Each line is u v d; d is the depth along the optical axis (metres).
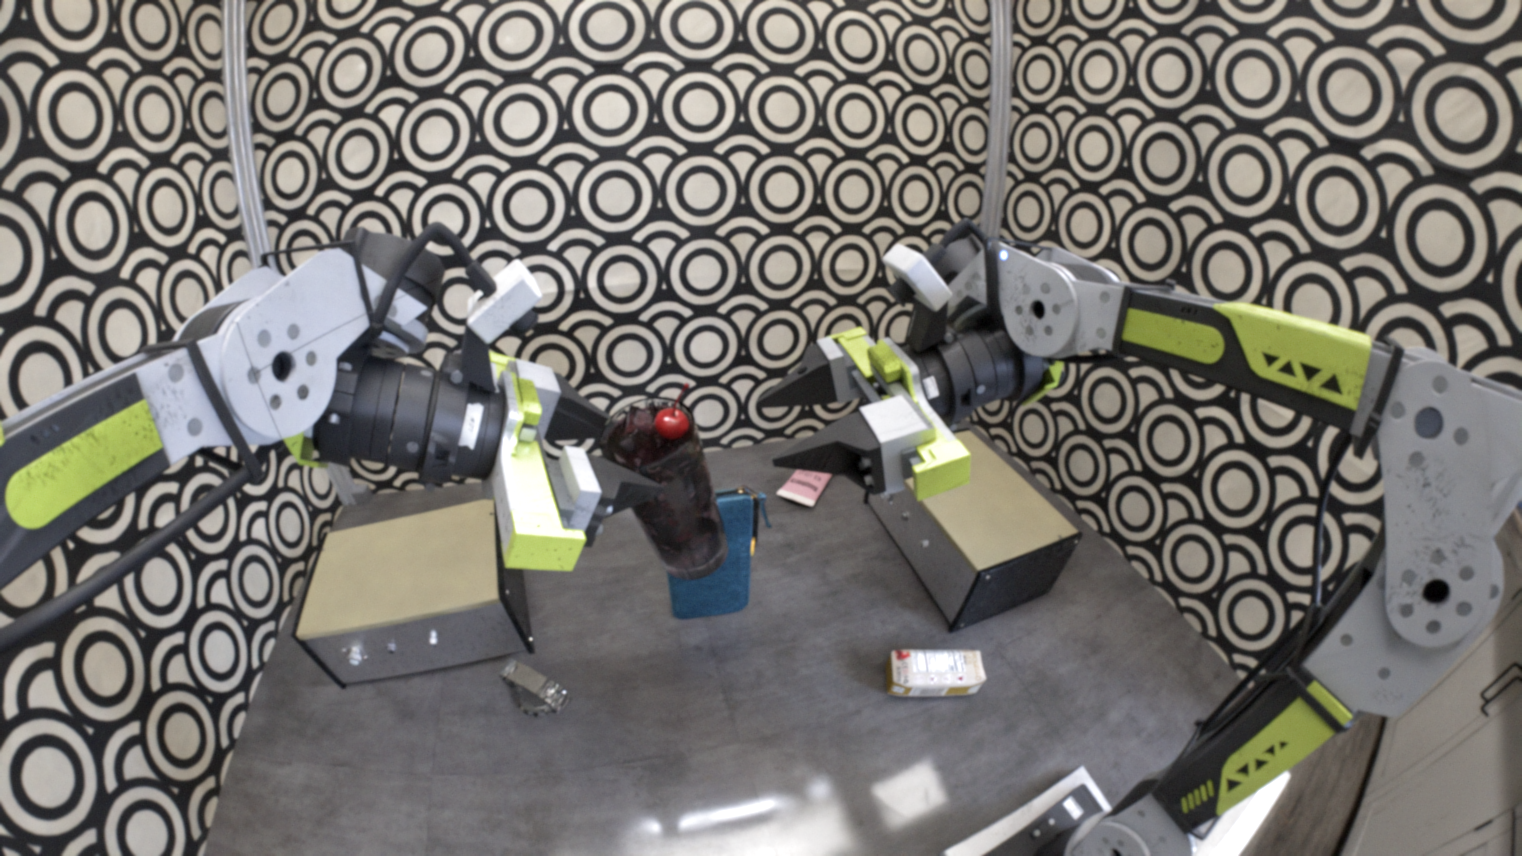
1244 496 0.345
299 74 0.391
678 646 0.501
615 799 0.337
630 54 0.518
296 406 0.136
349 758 0.320
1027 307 0.234
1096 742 0.320
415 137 0.497
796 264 0.724
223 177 0.381
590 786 0.347
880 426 0.252
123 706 0.153
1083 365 0.613
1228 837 0.160
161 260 0.290
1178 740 0.281
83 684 0.118
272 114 0.402
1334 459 0.103
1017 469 0.767
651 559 0.625
